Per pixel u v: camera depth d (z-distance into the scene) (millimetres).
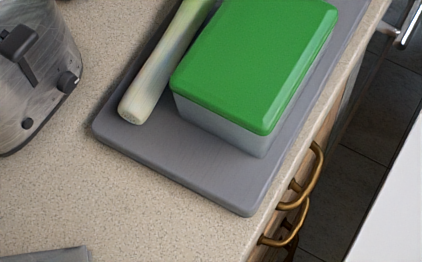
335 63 682
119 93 666
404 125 1666
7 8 532
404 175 816
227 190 616
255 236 624
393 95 1706
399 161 825
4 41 528
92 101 687
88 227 624
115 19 735
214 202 634
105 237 620
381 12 746
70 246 616
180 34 661
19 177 649
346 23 700
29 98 617
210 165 628
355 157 1628
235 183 619
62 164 655
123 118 641
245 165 627
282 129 644
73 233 622
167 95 664
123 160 656
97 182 645
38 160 657
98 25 731
